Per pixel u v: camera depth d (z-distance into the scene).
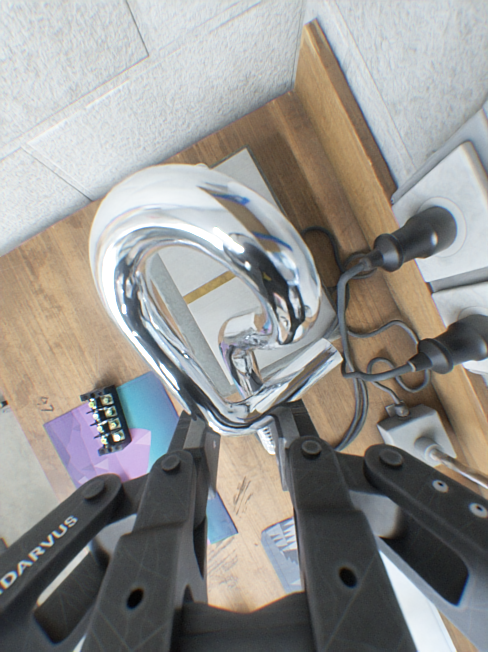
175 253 0.305
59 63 0.246
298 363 0.083
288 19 0.302
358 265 0.200
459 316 0.215
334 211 0.373
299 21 0.311
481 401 0.299
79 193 0.409
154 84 0.304
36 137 0.301
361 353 0.383
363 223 0.357
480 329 0.184
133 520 0.059
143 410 0.411
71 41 0.235
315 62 0.296
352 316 0.381
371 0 0.222
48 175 0.354
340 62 0.290
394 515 0.057
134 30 0.249
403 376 0.381
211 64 0.312
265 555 0.415
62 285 0.410
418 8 0.191
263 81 0.368
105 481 0.063
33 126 0.288
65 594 0.056
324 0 0.270
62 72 0.254
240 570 0.420
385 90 0.252
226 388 0.324
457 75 0.188
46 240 0.407
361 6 0.234
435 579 0.051
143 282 0.053
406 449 0.353
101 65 0.263
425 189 0.190
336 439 0.394
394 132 0.267
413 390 0.374
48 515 0.055
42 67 0.243
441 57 0.192
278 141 0.372
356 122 0.289
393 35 0.219
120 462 0.420
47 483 1.429
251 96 0.383
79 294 0.408
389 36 0.222
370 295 0.377
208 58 0.304
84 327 0.411
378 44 0.236
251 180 0.294
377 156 0.290
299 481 0.057
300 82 0.343
